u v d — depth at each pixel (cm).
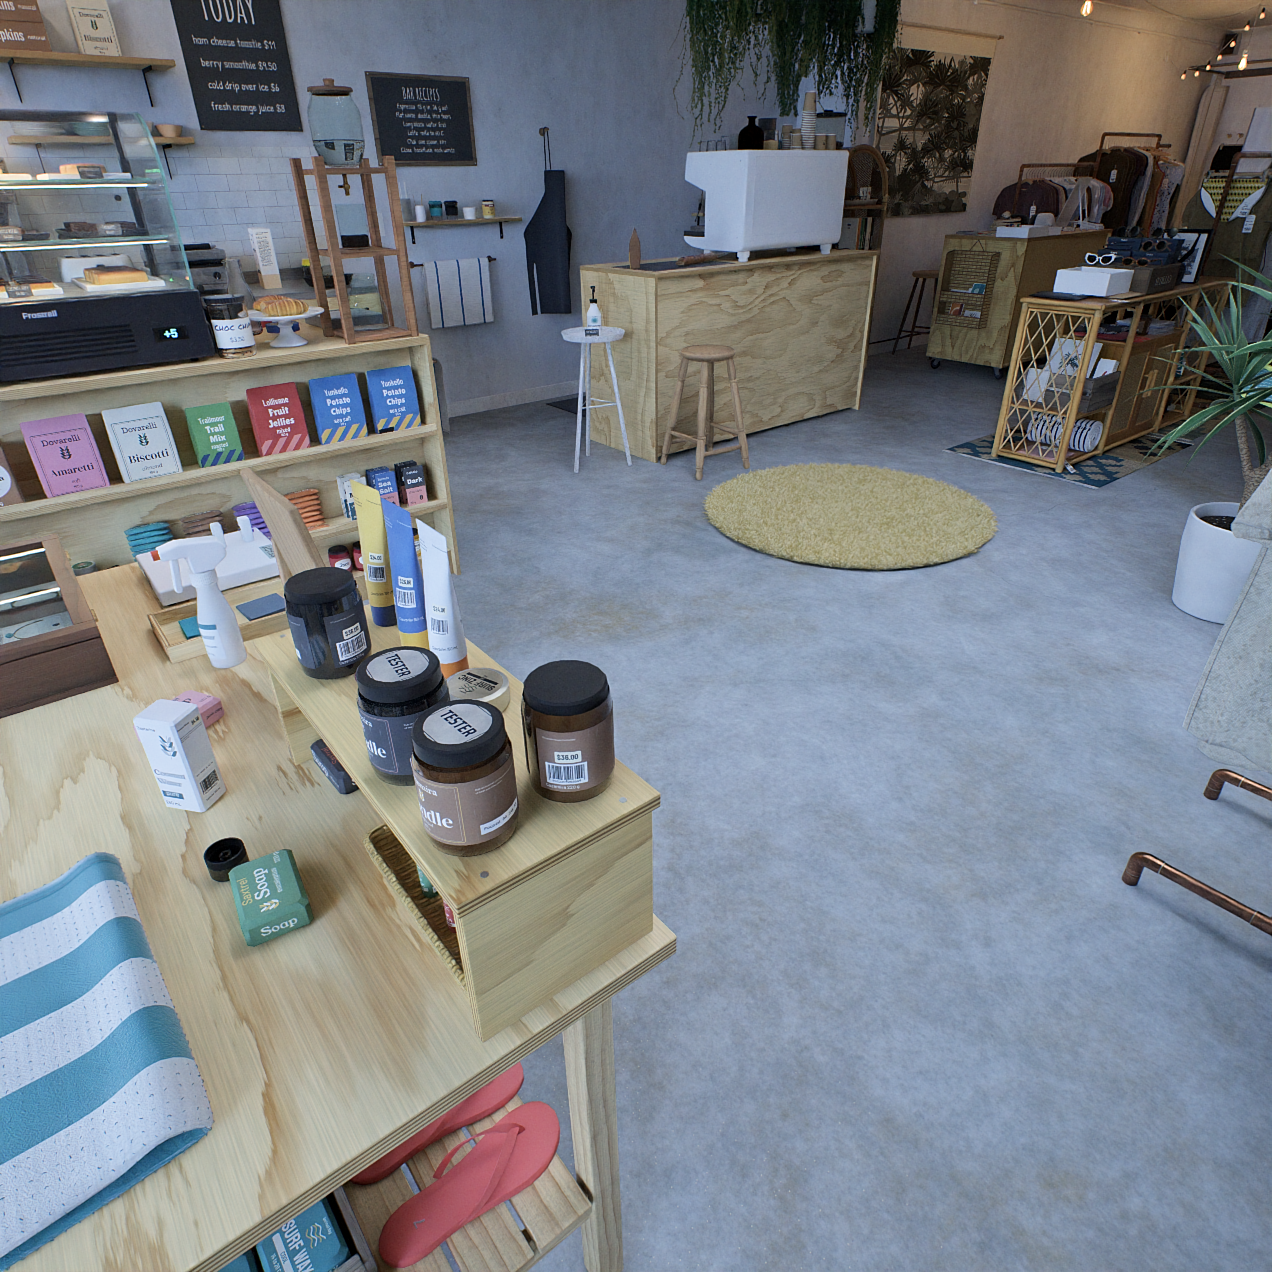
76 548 247.7
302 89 415.5
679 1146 129.6
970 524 347.8
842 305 488.9
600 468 434.3
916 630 274.7
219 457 254.1
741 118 587.4
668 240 588.5
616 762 70.8
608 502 388.4
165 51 376.8
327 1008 69.2
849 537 336.5
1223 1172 124.9
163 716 86.0
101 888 76.8
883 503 370.8
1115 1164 126.2
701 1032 146.8
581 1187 102.4
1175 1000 150.9
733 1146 129.5
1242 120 868.0
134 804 92.6
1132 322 403.1
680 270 406.2
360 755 72.3
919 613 285.2
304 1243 87.7
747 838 189.7
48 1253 53.6
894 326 700.9
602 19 497.4
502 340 537.5
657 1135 131.2
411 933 76.0
